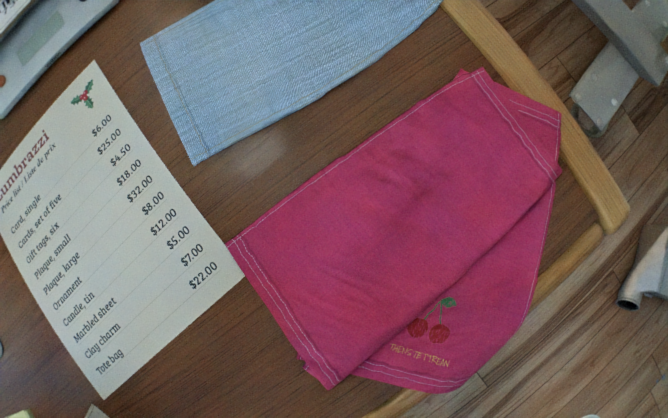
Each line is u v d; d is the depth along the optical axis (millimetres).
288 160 404
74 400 386
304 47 407
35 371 387
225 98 403
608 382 1114
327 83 404
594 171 405
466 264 388
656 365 1117
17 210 398
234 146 405
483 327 393
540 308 1129
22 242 396
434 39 413
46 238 397
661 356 1119
